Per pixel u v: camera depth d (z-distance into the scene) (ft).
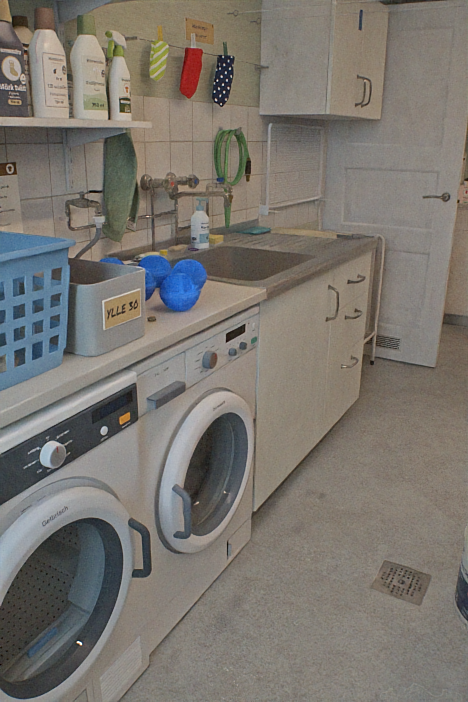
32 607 4.582
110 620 4.162
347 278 8.004
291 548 6.650
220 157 8.075
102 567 4.286
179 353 4.693
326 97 8.519
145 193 7.060
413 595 5.964
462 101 10.208
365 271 8.670
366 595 5.963
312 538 6.821
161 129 7.099
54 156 5.741
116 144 6.250
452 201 10.776
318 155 11.126
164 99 7.044
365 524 7.076
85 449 3.798
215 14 7.628
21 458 3.326
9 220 5.407
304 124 10.579
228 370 5.497
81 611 4.267
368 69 9.653
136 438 4.298
